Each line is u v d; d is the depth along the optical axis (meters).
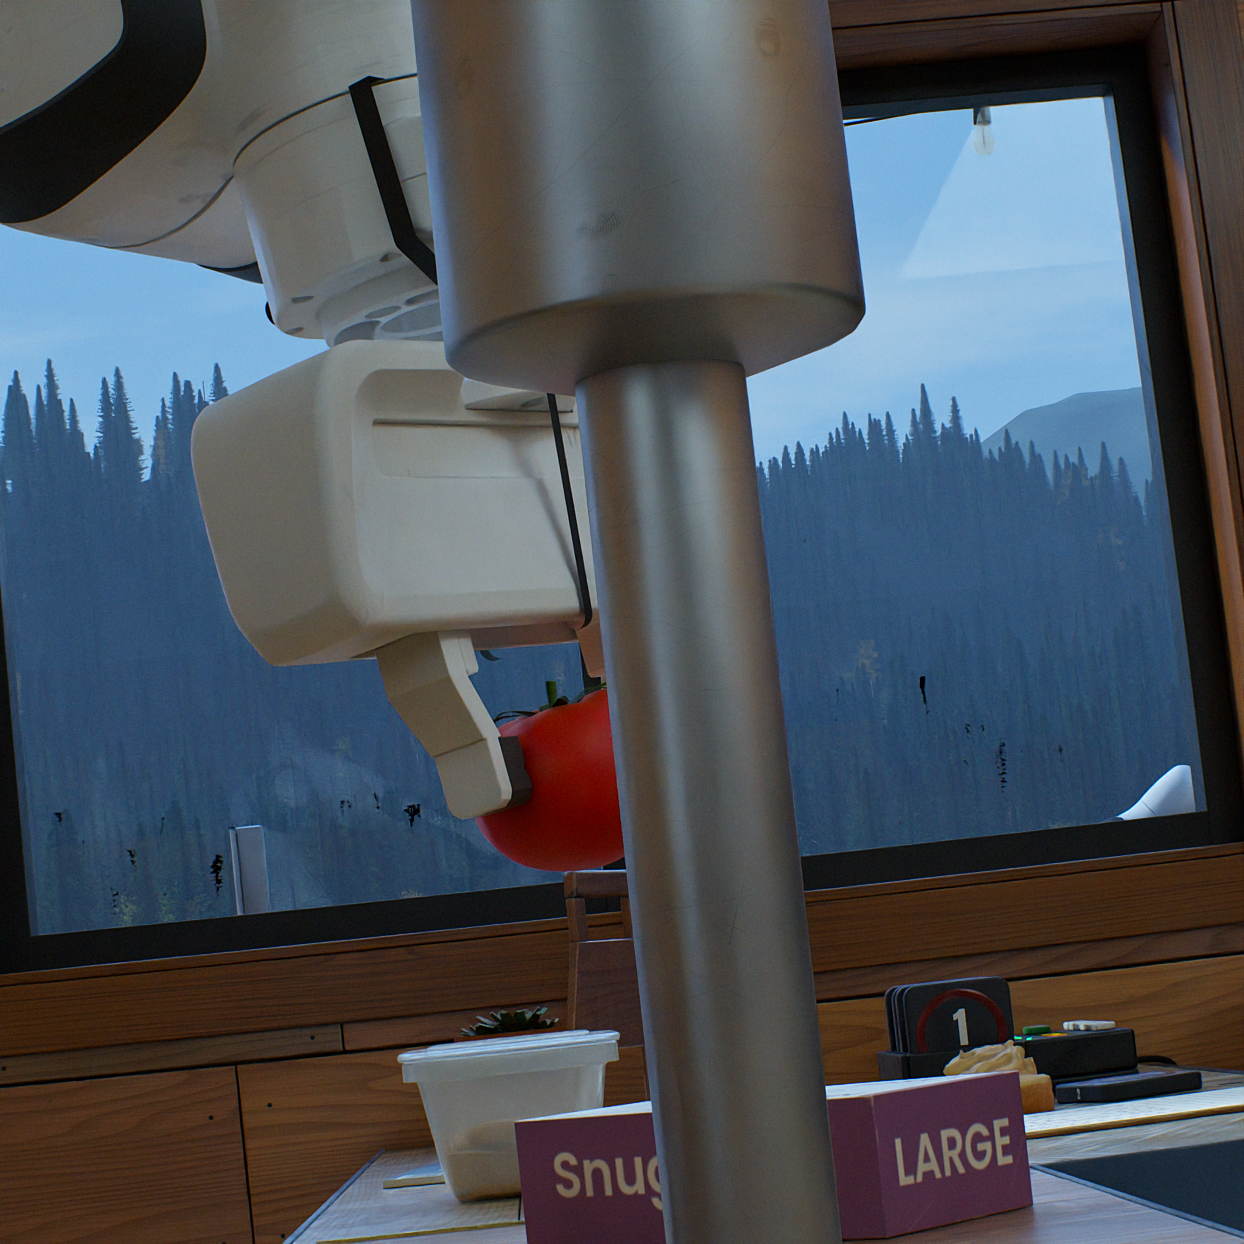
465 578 0.801
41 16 0.853
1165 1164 1.876
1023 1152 1.587
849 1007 3.127
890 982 3.131
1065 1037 2.727
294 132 0.830
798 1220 0.580
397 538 0.782
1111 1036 2.727
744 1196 0.579
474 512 0.814
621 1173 1.611
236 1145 3.093
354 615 0.761
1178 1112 2.154
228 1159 3.091
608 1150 1.617
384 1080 3.105
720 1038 0.583
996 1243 1.405
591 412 0.605
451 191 0.599
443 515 0.802
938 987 2.746
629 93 0.579
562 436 0.866
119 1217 3.080
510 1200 2.098
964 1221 1.543
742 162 0.582
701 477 0.596
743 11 0.588
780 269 0.583
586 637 0.888
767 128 0.586
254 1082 3.101
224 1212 3.084
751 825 0.589
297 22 0.834
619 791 0.603
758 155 0.584
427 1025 3.113
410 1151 2.995
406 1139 3.098
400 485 0.790
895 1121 1.512
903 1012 2.802
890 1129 1.509
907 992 2.745
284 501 0.767
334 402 0.767
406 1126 3.099
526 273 0.582
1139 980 3.138
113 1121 3.092
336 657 0.791
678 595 0.593
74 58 0.848
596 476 0.604
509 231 0.585
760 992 0.585
